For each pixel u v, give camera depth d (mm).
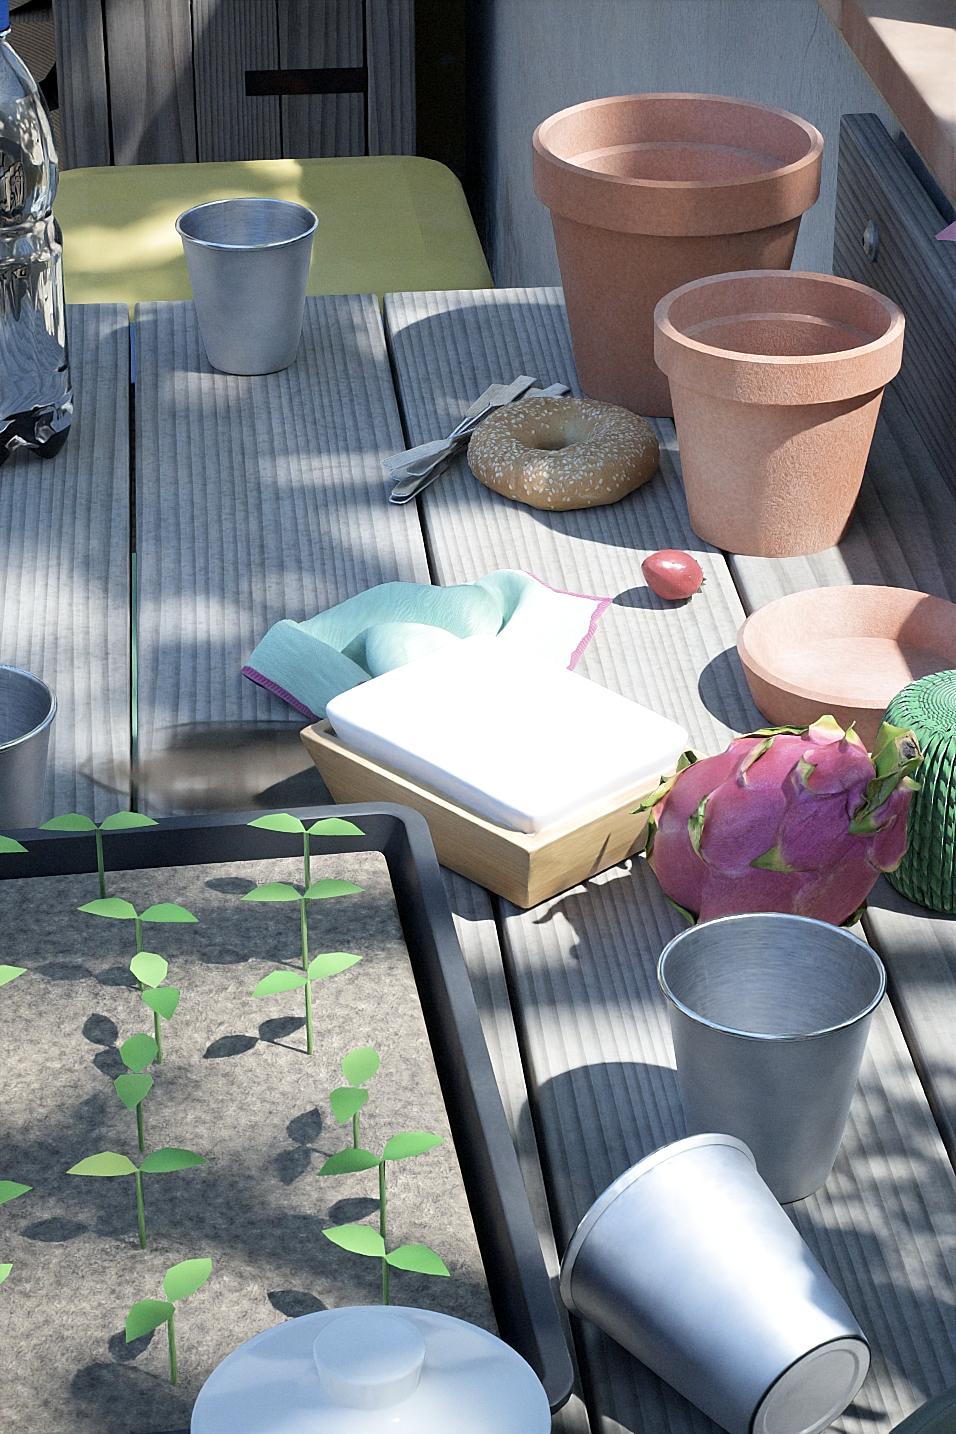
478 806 1166
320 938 1085
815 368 1374
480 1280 926
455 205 2830
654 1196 924
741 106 1603
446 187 2870
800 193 1525
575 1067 1090
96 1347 899
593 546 1448
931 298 1512
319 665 1294
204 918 1096
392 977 1064
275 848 1139
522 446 1491
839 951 1028
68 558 1437
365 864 1127
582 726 1224
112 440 1552
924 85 1580
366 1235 894
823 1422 922
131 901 1106
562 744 1230
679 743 1191
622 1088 1079
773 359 1373
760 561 1433
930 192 1643
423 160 2933
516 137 3665
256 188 2849
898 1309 977
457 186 2887
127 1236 943
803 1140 1005
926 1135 1055
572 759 1226
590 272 1545
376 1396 746
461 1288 922
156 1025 1014
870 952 1015
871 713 1263
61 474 1517
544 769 1222
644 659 1351
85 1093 1007
